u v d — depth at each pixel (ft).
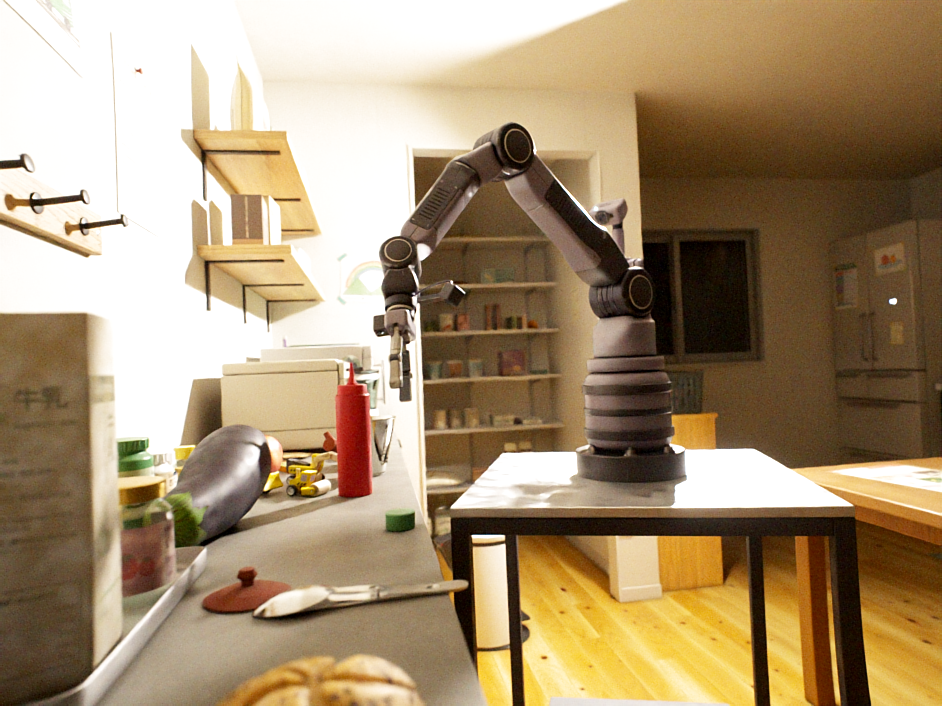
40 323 1.324
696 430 9.852
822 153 13.021
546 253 13.520
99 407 1.417
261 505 3.126
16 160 2.123
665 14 7.482
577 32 7.814
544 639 8.193
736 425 14.386
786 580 9.921
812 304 14.812
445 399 13.277
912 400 12.652
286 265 5.686
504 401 13.492
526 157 3.459
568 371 12.305
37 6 2.779
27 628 1.300
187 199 4.833
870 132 11.882
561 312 12.609
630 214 9.572
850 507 2.934
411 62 8.394
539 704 6.629
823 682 6.352
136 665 1.429
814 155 13.134
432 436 13.206
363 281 8.855
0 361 1.301
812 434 14.704
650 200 14.207
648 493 3.391
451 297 2.868
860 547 11.401
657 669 7.265
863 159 13.552
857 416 14.114
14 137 2.506
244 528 2.670
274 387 4.964
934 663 7.296
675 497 3.270
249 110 5.261
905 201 15.332
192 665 1.413
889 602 8.917
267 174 6.033
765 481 3.581
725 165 13.581
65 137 2.897
